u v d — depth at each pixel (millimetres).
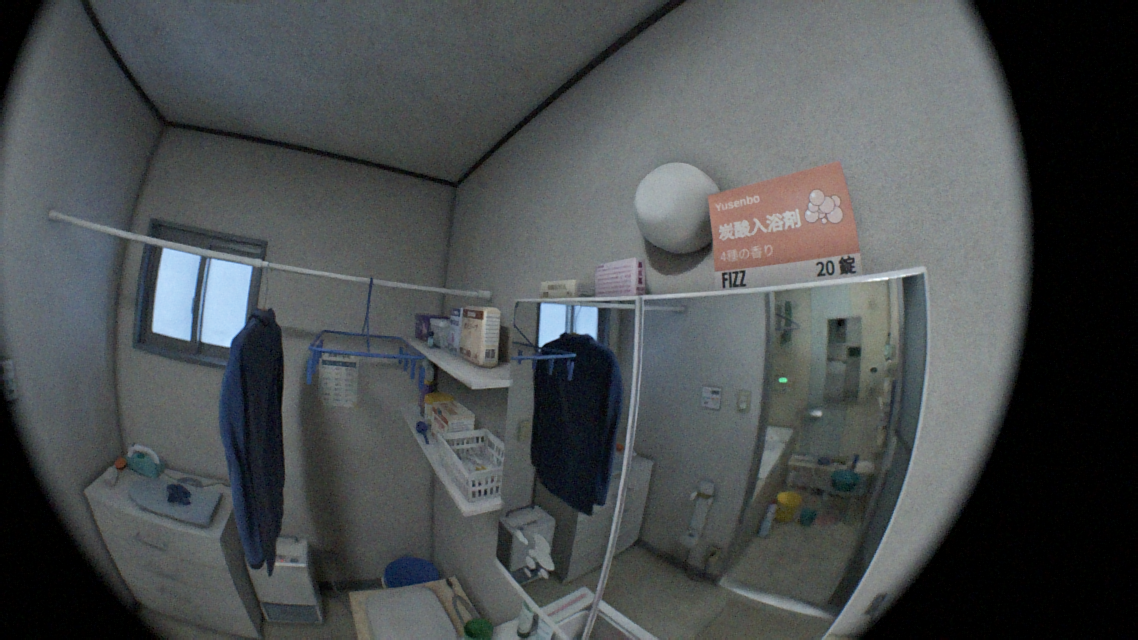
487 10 576
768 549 123
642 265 435
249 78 714
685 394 257
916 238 141
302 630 462
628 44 602
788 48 282
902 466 60
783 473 147
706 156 419
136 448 483
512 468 484
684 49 462
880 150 181
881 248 181
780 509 134
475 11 579
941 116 94
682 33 465
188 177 893
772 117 318
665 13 497
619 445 309
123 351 606
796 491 130
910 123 138
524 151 978
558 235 744
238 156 1036
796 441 149
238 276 1052
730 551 150
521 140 1012
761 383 194
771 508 141
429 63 752
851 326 136
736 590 121
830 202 194
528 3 551
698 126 435
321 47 651
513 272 908
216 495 603
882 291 118
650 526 234
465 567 819
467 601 677
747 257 268
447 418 820
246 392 469
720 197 305
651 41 539
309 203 1201
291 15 523
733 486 181
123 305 644
